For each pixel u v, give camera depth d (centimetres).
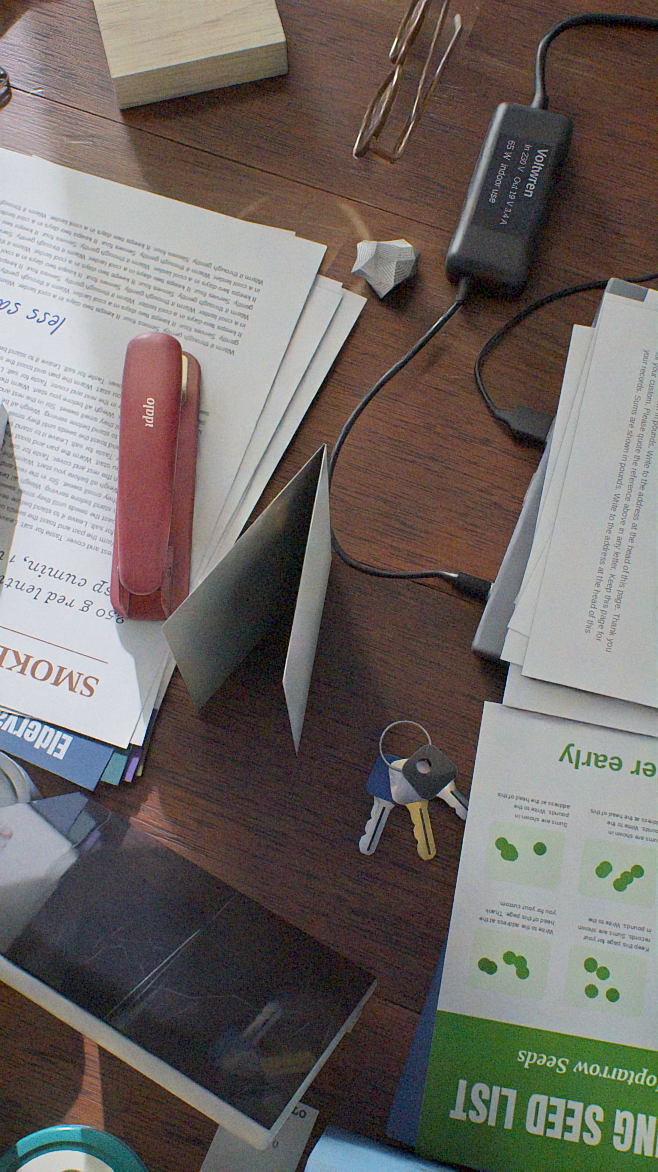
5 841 58.6
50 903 54.5
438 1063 67.5
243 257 81.9
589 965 68.7
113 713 74.1
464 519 78.0
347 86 86.3
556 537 74.7
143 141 85.4
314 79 86.5
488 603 74.6
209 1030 50.9
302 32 87.5
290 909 71.9
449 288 82.2
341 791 73.7
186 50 83.6
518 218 80.2
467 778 73.7
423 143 85.1
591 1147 66.2
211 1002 53.7
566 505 75.2
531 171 81.1
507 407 79.9
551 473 76.1
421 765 73.5
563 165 82.4
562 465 76.0
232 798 73.6
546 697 72.5
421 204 83.8
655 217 83.3
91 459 78.4
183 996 52.7
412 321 81.6
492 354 80.9
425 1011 68.2
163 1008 50.5
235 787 73.8
